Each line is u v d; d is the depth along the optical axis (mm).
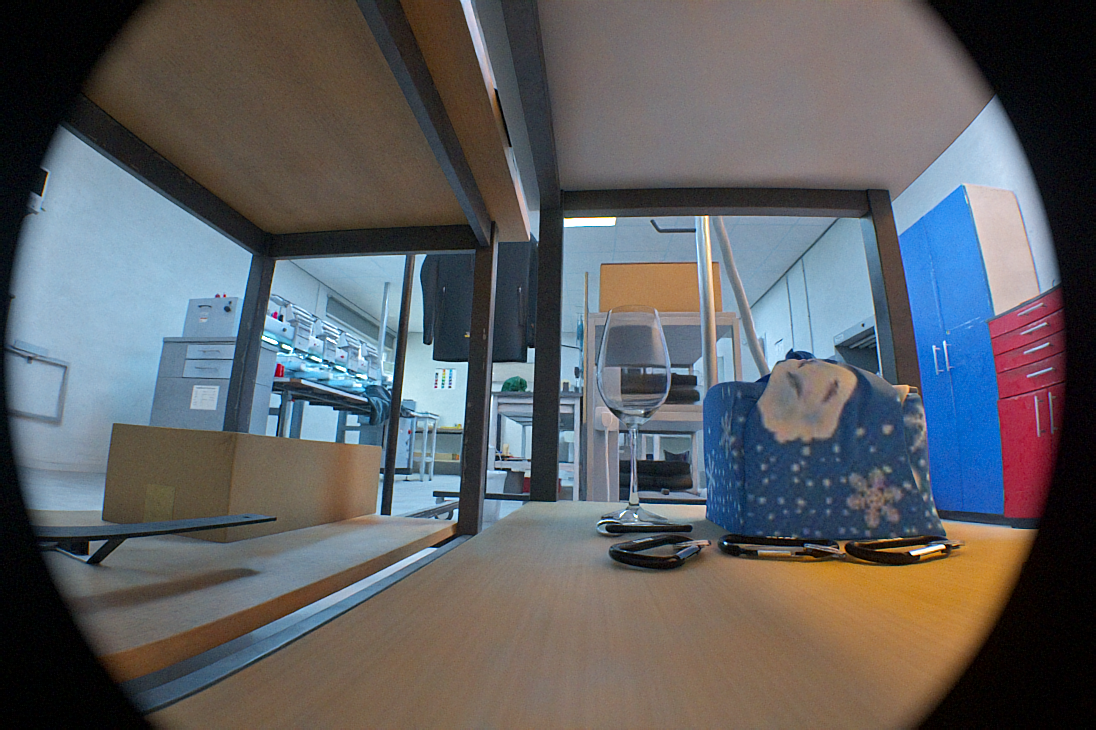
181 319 4131
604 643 144
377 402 4401
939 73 455
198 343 2963
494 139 715
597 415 1399
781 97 540
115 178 3317
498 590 203
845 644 135
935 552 247
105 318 3325
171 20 464
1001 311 1991
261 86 595
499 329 2105
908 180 672
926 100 504
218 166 777
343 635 139
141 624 245
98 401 3263
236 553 473
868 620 155
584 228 4779
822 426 359
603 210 763
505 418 14133
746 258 5299
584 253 5354
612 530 359
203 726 77
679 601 192
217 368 2901
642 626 161
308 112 653
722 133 617
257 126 678
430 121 594
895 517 335
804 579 224
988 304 2019
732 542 319
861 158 637
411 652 131
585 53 500
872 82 495
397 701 101
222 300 3191
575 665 127
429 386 8764
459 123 680
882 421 351
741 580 227
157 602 290
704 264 922
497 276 2163
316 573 427
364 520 807
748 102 555
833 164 659
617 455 1409
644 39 476
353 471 829
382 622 154
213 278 4528
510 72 532
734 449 365
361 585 1076
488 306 924
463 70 579
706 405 505
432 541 713
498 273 2165
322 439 6605
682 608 182
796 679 113
